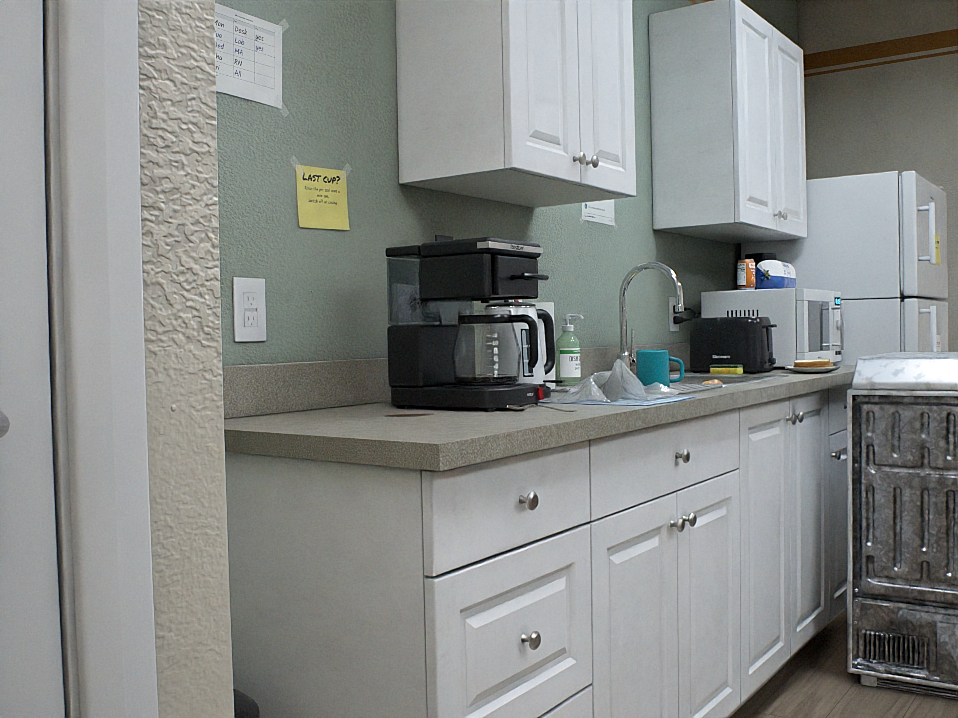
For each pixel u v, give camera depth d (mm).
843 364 3735
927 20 4400
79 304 594
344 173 2071
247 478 1571
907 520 2657
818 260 3779
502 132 2044
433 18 2143
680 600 2044
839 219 3725
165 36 665
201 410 692
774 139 3447
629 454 1844
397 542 1383
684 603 2061
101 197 604
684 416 1998
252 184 1860
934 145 4406
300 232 1965
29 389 580
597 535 1738
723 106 3172
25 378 578
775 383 2557
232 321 1820
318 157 2007
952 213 4372
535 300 2708
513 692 1521
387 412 1866
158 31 661
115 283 612
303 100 1971
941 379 2594
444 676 1364
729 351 3166
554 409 1806
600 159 2372
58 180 593
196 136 688
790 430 2665
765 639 2501
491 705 1469
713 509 2216
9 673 567
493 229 2538
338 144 2057
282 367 1898
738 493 2328
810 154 4749
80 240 594
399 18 2201
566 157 2219
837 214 3729
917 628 2645
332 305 2042
